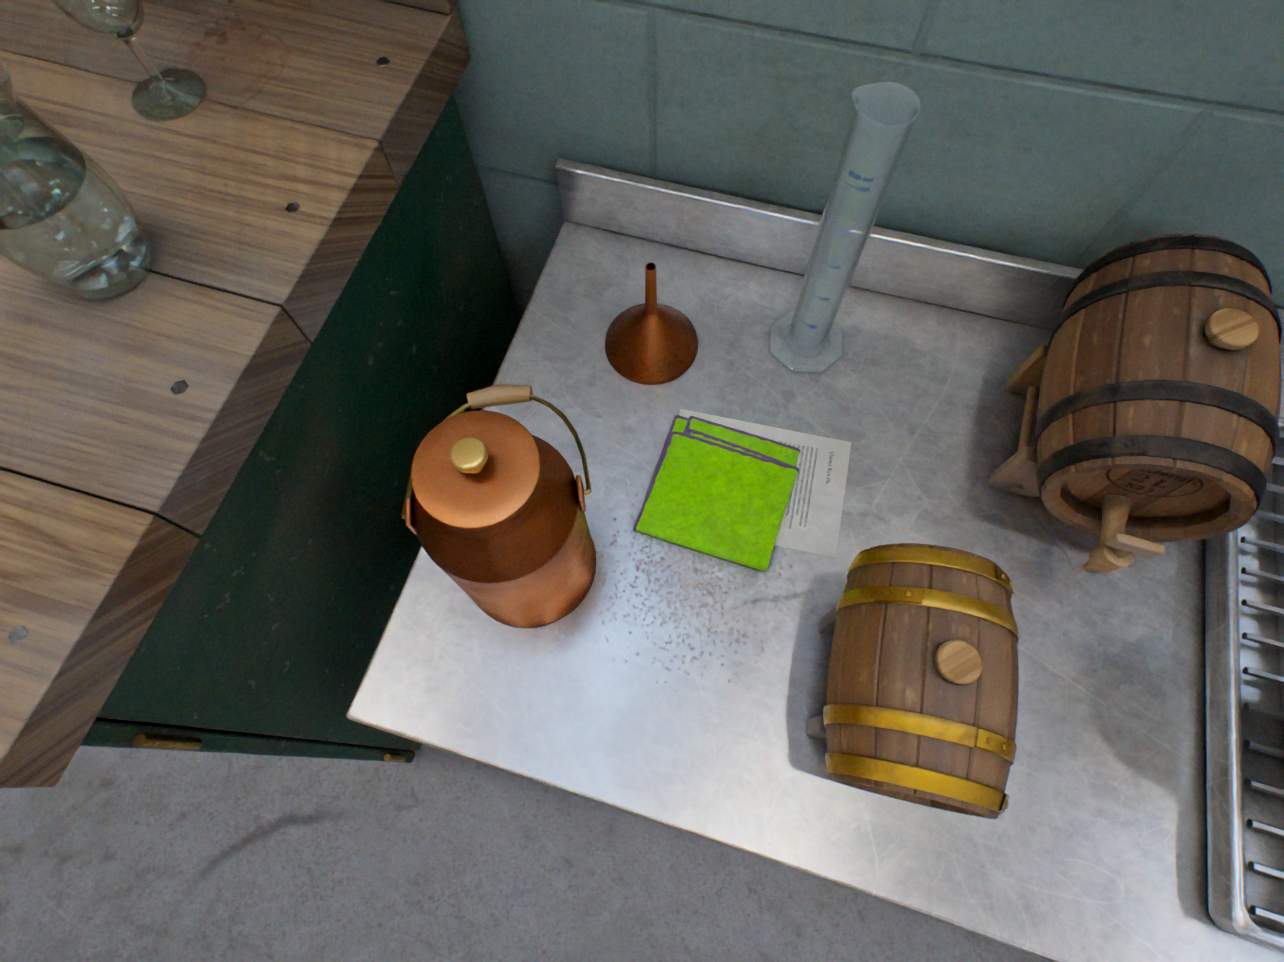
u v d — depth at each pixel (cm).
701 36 62.1
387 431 76.8
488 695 63.0
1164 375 52.5
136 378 50.4
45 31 64.1
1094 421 54.4
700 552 67.7
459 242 81.4
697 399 74.1
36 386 50.3
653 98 69.0
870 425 72.5
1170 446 50.7
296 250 54.5
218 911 115.1
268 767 123.0
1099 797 59.1
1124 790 59.3
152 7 65.2
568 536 51.6
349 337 65.4
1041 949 55.2
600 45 65.7
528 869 116.3
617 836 117.9
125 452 48.2
